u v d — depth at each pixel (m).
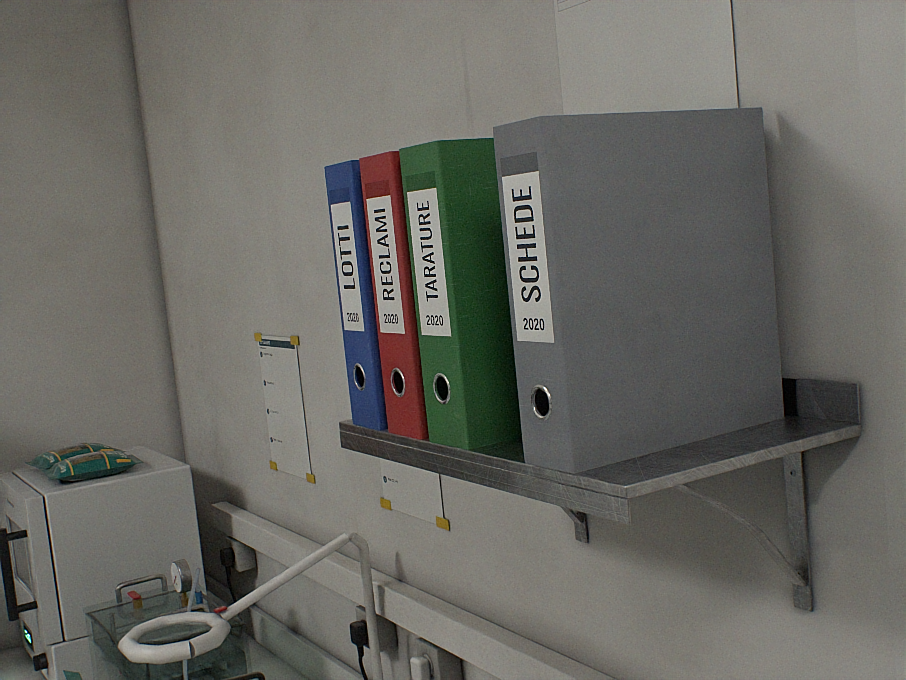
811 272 1.121
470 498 1.759
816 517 1.160
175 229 2.831
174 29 2.629
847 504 1.123
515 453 1.115
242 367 2.555
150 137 2.901
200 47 2.499
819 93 1.082
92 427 2.903
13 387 2.799
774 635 1.235
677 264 1.065
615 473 0.987
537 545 1.615
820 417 1.129
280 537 2.386
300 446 2.321
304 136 2.097
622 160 1.023
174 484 2.540
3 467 2.794
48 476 2.489
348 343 1.364
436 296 1.165
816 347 1.129
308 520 2.345
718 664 1.320
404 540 1.977
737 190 1.108
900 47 1.000
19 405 2.808
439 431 1.199
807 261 1.123
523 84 1.489
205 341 2.753
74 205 2.860
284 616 2.548
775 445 1.033
